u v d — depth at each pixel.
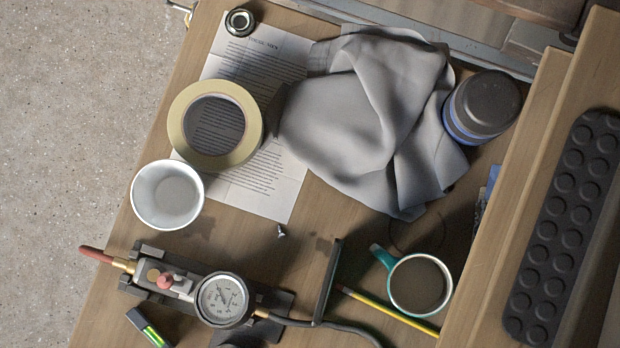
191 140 2.233
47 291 3.003
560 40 2.641
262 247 2.227
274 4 2.242
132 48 3.023
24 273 3.005
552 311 1.520
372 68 2.205
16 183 3.012
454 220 2.228
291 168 2.231
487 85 1.971
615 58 1.535
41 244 3.007
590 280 0.719
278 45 2.239
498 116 1.969
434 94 2.215
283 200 2.229
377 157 2.194
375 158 2.195
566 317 0.734
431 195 2.223
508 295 1.526
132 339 2.222
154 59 3.022
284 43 2.239
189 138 2.233
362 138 2.203
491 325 1.524
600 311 0.718
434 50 2.229
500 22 2.803
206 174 2.231
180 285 2.174
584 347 0.717
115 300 2.224
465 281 1.826
